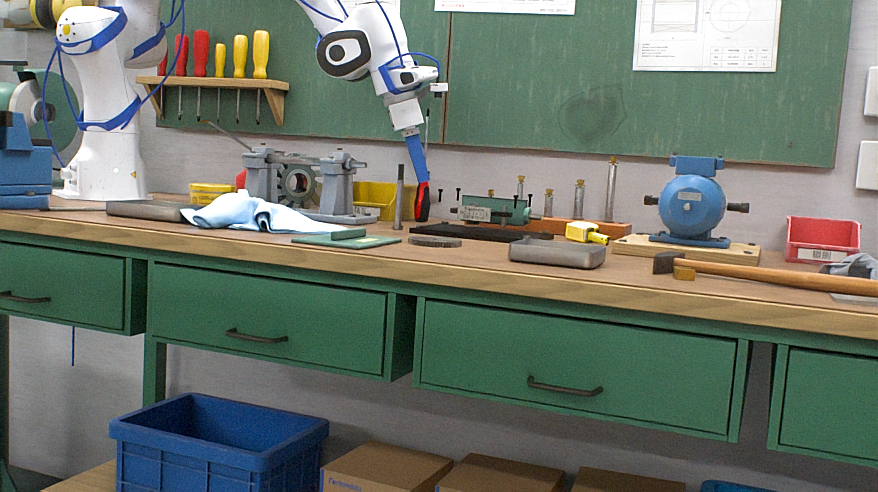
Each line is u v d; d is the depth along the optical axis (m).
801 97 1.531
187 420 2.023
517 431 1.819
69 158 2.229
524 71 1.719
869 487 1.567
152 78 1.978
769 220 1.597
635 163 1.682
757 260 1.263
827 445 0.968
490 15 1.737
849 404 0.956
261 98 1.956
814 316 0.939
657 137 1.631
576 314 1.071
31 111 1.880
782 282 1.073
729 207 1.404
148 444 1.749
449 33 1.774
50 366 2.312
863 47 1.515
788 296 0.997
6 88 1.911
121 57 1.702
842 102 1.535
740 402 1.004
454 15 1.766
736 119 1.575
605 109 1.664
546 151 1.748
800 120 1.534
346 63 1.629
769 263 1.354
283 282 1.225
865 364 0.947
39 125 1.884
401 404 1.918
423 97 1.677
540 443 1.801
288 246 1.189
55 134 1.928
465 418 1.862
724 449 1.660
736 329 1.000
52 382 2.313
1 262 1.432
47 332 2.306
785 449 0.989
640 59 1.630
